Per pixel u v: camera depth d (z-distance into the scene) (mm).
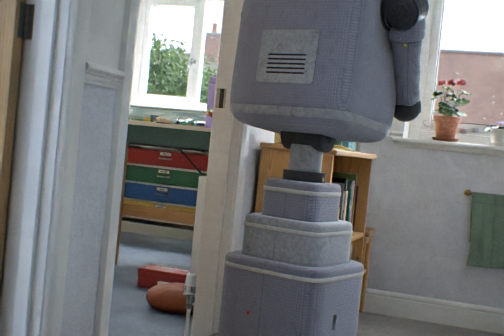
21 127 1688
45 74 1655
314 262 2197
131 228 6213
